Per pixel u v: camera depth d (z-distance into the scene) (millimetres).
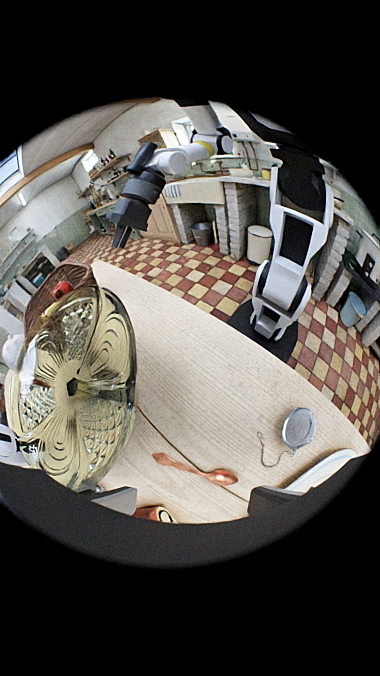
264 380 158
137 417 183
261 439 123
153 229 1868
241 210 885
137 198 233
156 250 1881
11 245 2102
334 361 596
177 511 93
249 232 1022
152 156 159
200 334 217
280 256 314
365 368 362
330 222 103
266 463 102
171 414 174
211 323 221
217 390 172
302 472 67
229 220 1006
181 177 1189
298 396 129
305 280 290
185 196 1042
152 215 1615
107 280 376
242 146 383
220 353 195
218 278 1296
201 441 146
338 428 69
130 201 227
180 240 1794
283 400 136
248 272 1231
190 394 180
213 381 180
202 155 185
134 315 276
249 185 735
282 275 314
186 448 146
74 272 351
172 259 1650
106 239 3008
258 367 168
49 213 2458
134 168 166
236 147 437
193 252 1614
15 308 2187
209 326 219
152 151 140
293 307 338
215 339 206
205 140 142
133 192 214
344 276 478
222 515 73
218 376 181
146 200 244
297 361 747
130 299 302
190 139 157
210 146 153
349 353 532
